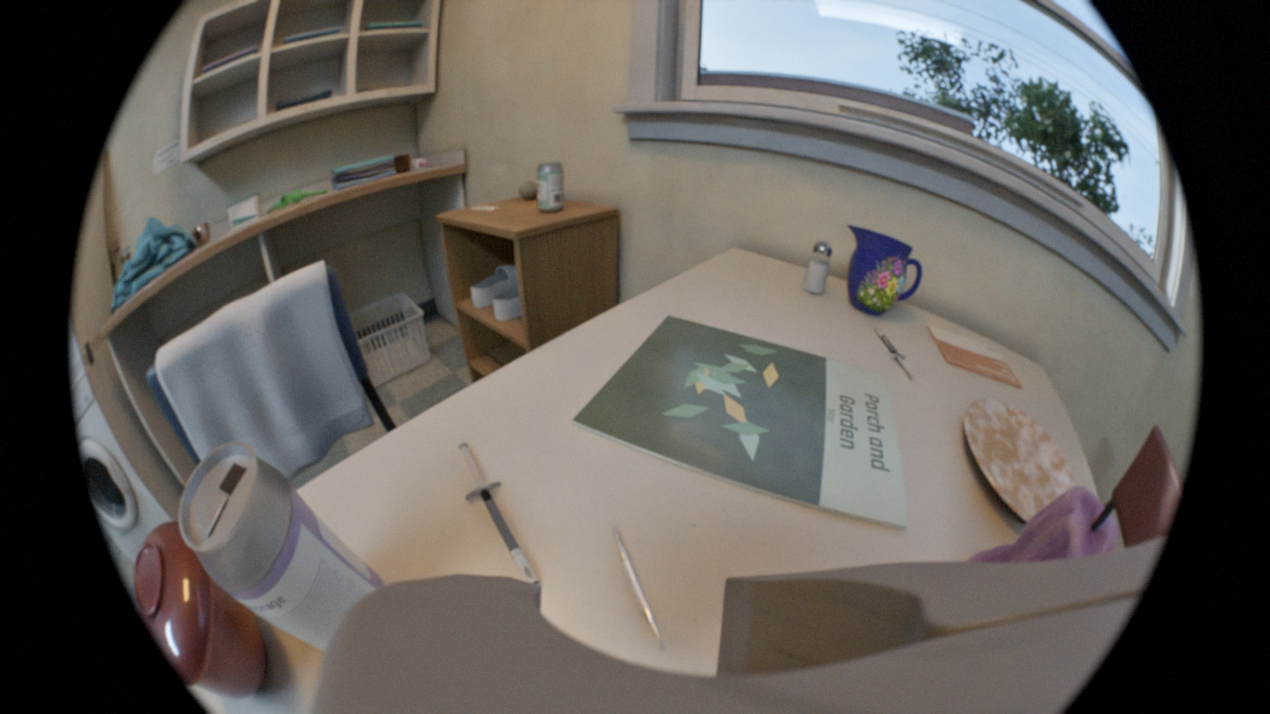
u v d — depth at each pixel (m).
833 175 0.566
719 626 0.143
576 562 0.176
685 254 0.852
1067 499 0.066
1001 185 0.336
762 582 0.062
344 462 0.208
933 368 0.357
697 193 0.763
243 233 0.600
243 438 0.265
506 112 1.010
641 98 0.712
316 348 0.362
